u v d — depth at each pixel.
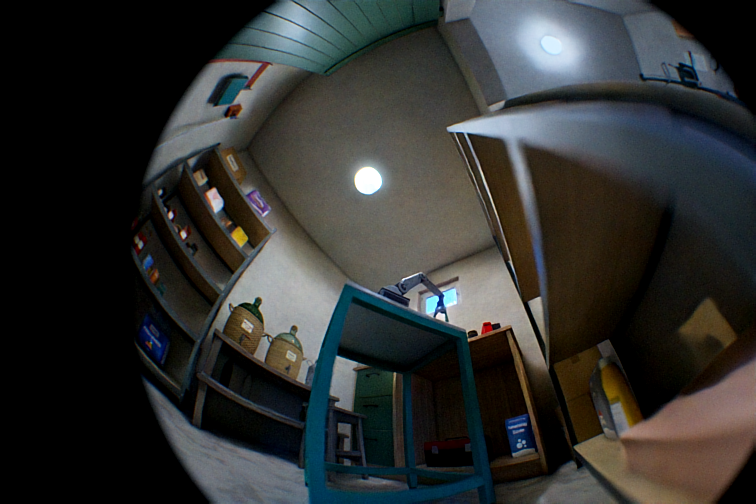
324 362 0.371
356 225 2.073
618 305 0.552
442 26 0.602
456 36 0.650
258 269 1.180
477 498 0.430
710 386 0.076
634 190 0.253
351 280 2.633
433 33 0.728
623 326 0.667
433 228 2.284
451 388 1.537
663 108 0.118
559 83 1.140
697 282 0.231
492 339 1.194
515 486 0.496
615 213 0.290
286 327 1.357
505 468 0.626
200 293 0.499
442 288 2.534
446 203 2.083
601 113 0.054
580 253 0.353
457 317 2.045
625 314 0.627
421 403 1.329
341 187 1.713
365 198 1.870
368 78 0.976
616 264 0.394
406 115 1.346
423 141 1.565
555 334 0.596
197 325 0.419
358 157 1.539
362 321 0.711
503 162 0.582
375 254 2.408
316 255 2.062
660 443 0.081
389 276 2.703
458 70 1.073
